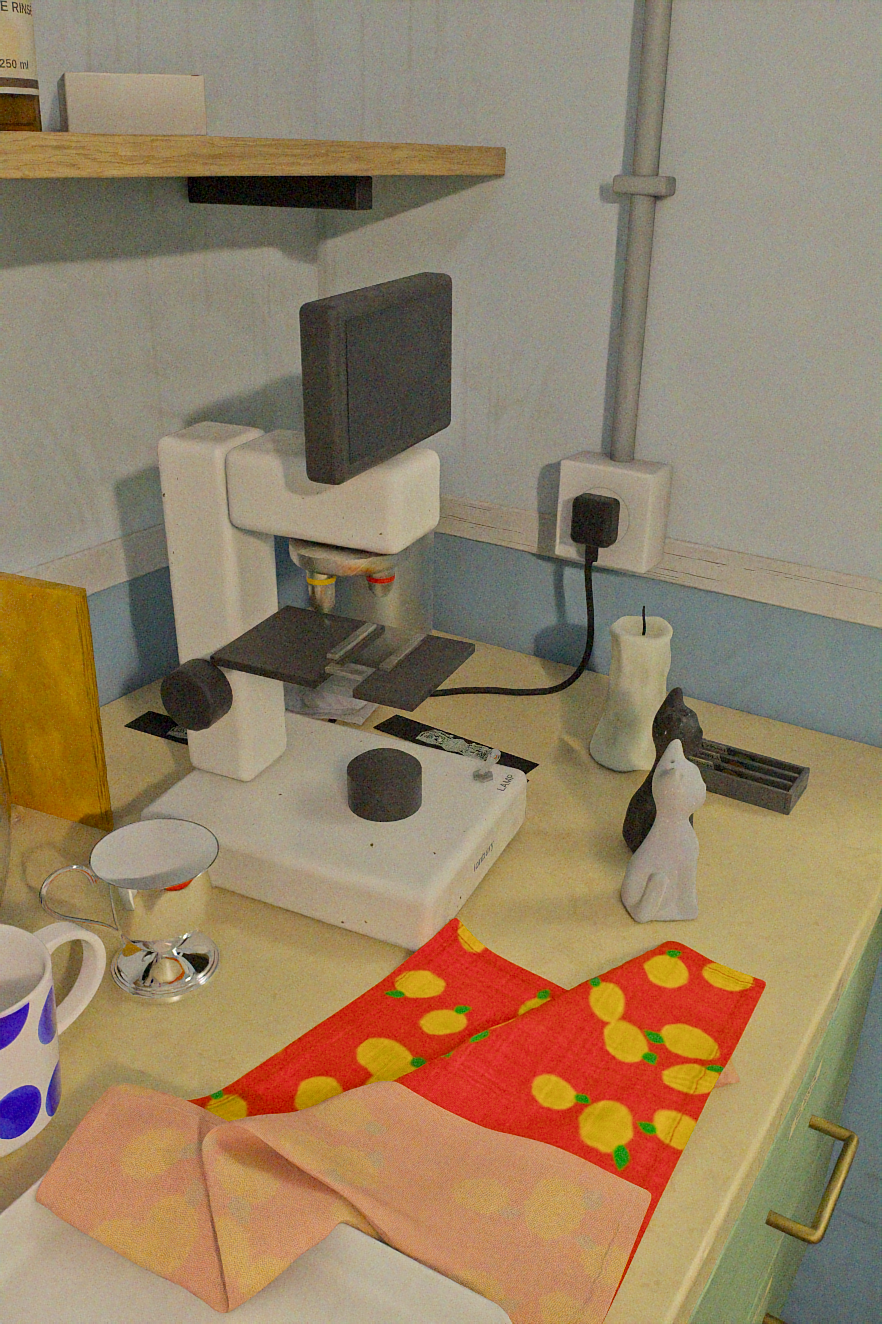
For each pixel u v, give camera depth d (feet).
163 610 3.270
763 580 3.028
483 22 2.940
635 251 2.852
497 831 2.398
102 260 2.785
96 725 2.442
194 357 3.134
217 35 2.917
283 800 2.405
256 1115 1.798
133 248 2.859
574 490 3.093
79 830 2.558
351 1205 1.550
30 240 2.596
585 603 3.373
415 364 2.027
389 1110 1.777
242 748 2.411
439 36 3.018
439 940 2.169
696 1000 2.070
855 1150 2.606
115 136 1.935
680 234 2.855
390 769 2.340
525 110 2.962
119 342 2.895
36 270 2.630
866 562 2.882
